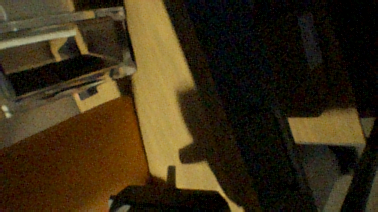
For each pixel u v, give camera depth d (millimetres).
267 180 294
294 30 607
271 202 293
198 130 237
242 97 283
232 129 263
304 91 651
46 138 256
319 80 679
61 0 354
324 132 815
